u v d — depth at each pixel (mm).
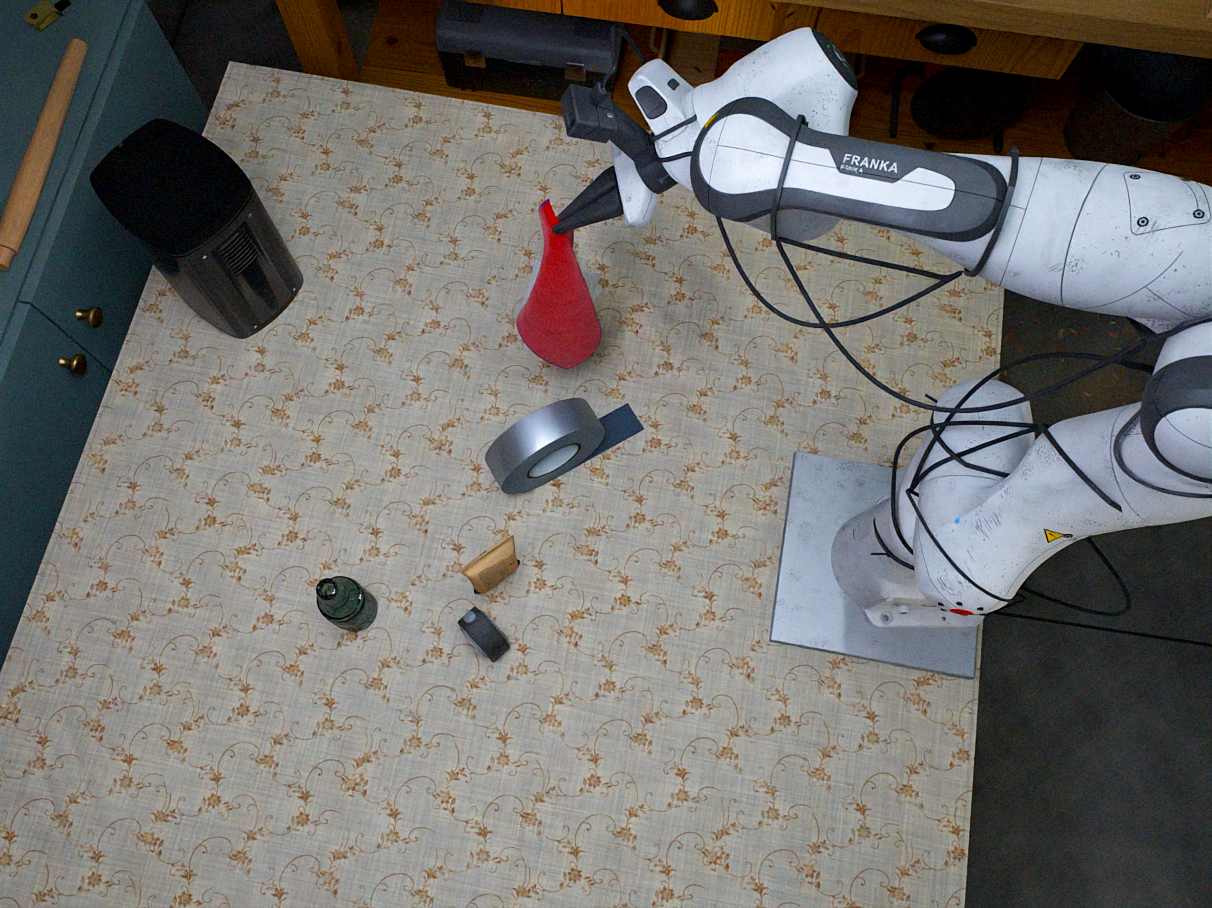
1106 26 1497
